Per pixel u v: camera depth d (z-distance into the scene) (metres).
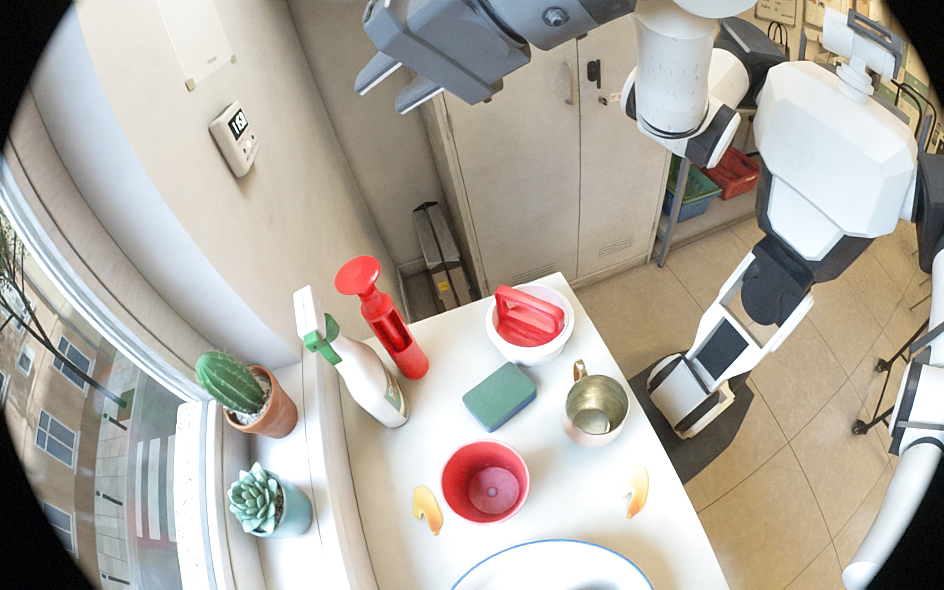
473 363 0.582
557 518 0.402
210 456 0.316
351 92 1.224
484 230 1.291
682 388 0.700
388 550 0.397
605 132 1.129
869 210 0.235
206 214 0.331
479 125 0.994
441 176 1.485
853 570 0.075
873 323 1.168
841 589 0.410
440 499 0.443
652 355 1.452
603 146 1.170
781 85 0.299
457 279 1.466
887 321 1.128
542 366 0.558
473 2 0.170
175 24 0.250
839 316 1.286
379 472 0.479
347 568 0.292
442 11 0.172
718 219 1.652
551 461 0.457
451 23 0.182
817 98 0.257
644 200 1.428
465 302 1.584
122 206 0.229
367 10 0.185
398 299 1.656
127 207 0.233
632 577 0.281
